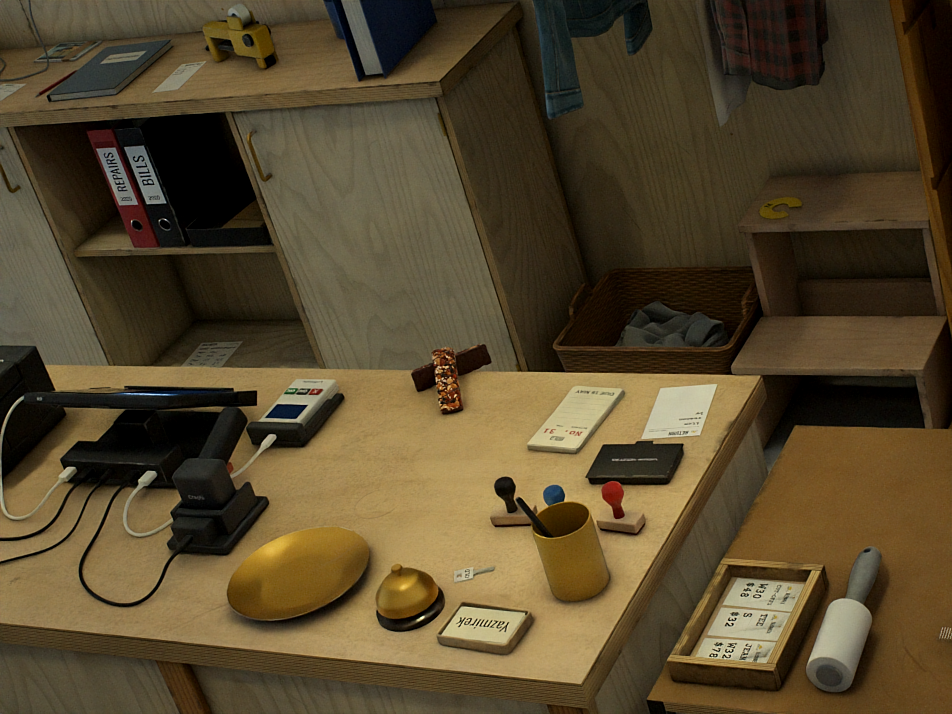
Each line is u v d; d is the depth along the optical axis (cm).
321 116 419.7
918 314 420.4
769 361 401.1
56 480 288.6
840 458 252.2
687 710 220.2
